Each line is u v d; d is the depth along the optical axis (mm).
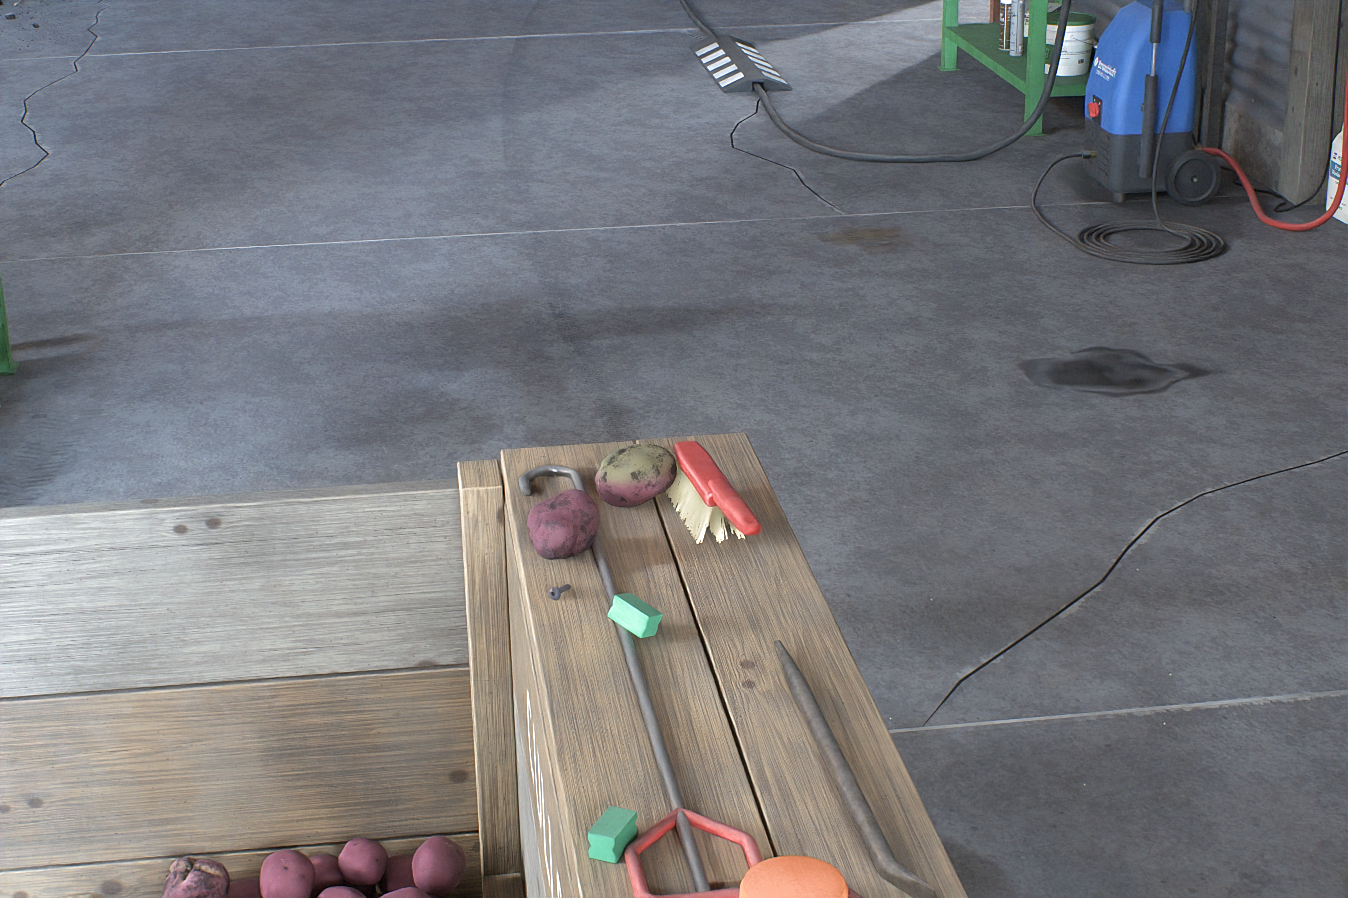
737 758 1857
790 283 5691
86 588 2521
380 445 4636
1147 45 6215
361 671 2623
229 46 8932
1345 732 3401
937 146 7096
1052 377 4976
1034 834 3137
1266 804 3202
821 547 4103
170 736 2606
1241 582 3928
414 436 4683
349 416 4805
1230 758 3332
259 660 2587
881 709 3508
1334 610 3812
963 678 3599
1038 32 7100
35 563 2500
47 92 8139
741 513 2170
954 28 8150
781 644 2034
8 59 8771
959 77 8120
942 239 6062
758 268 5823
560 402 4869
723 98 7827
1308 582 3923
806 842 1731
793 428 4694
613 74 8257
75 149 7255
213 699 2596
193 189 6718
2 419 4820
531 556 2258
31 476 4498
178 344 5296
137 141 7347
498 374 5052
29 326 5450
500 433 4692
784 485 4393
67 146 7298
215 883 2538
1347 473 4408
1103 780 3277
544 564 2239
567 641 2072
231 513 2512
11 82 8331
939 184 6633
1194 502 4279
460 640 2615
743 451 2530
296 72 8398
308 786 2658
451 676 2629
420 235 6197
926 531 4166
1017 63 7519
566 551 2217
